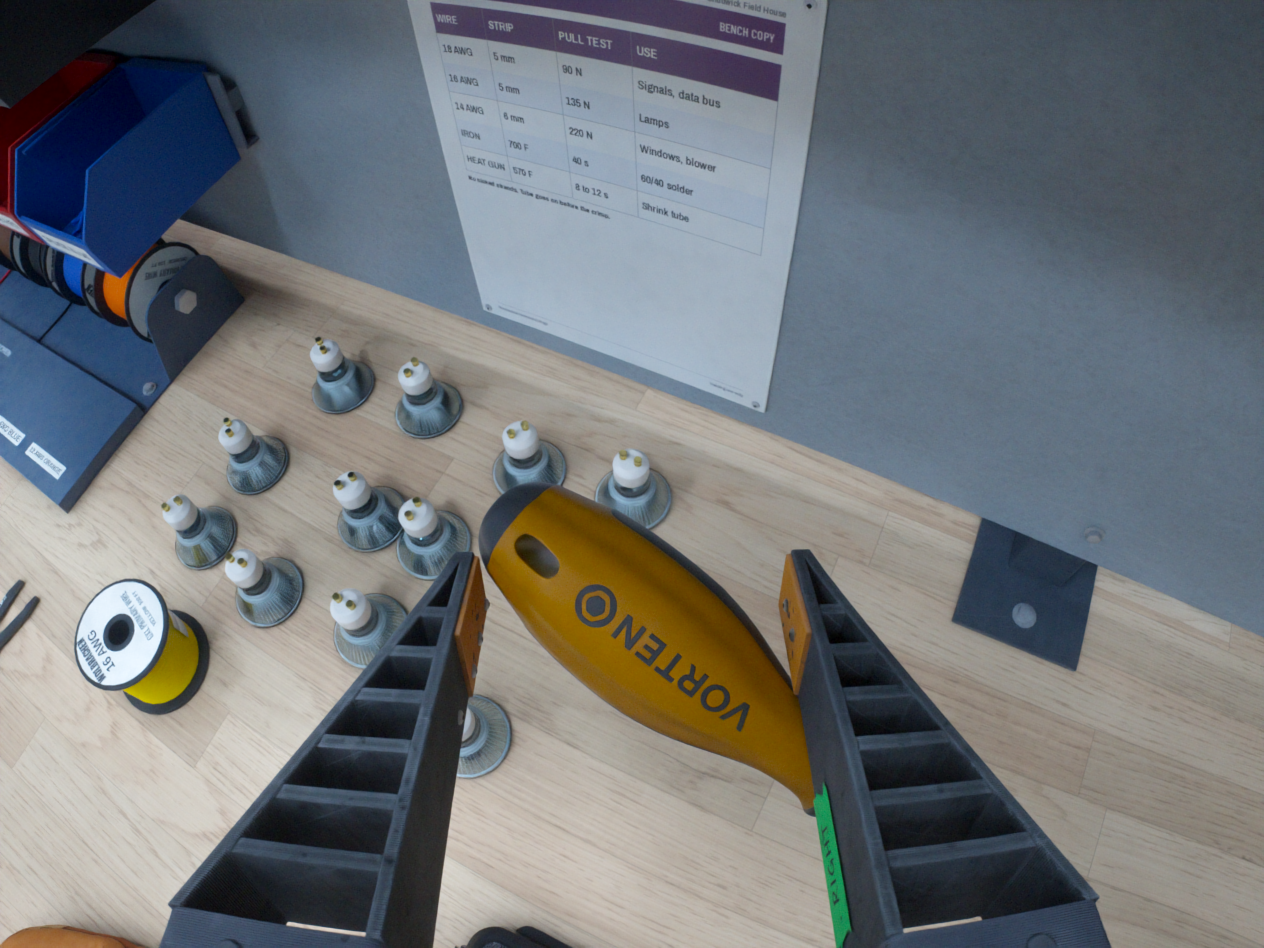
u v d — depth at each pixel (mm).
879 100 271
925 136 274
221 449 551
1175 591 400
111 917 369
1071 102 230
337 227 521
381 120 409
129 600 425
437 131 397
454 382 574
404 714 127
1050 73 226
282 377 585
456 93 365
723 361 442
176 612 477
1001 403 364
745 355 429
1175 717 413
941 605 466
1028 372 340
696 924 375
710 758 424
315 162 469
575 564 150
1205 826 373
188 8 391
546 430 547
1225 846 365
